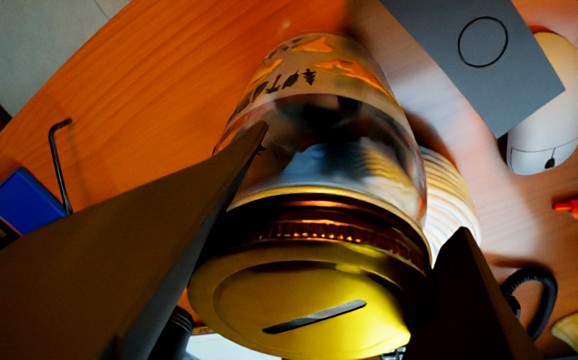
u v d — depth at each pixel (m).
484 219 0.281
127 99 0.246
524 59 0.112
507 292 0.305
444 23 0.110
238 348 0.499
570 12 0.168
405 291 0.081
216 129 0.255
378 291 0.081
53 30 0.994
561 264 0.310
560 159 0.202
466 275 0.086
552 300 0.330
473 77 0.120
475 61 0.116
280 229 0.076
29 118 0.269
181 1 0.197
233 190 0.082
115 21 0.208
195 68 0.225
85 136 0.274
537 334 0.381
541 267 0.316
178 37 0.212
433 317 0.088
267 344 0.109
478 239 0.225
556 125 0.178
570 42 0.168
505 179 0.251
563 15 0.170
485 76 0.119
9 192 0.326
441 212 0.208
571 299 0.349
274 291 0.086
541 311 0.354
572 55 0.163
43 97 0.253
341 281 0.080
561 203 0.254
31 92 1.161
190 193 0.060
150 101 0.245
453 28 0.110
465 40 0.112
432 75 0.208
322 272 0.078
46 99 0.254
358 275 0.078
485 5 0.103
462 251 0.092
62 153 0.291
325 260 0.076
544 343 0.427
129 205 0.052
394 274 0.077
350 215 0.078
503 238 0.293
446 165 0.225
